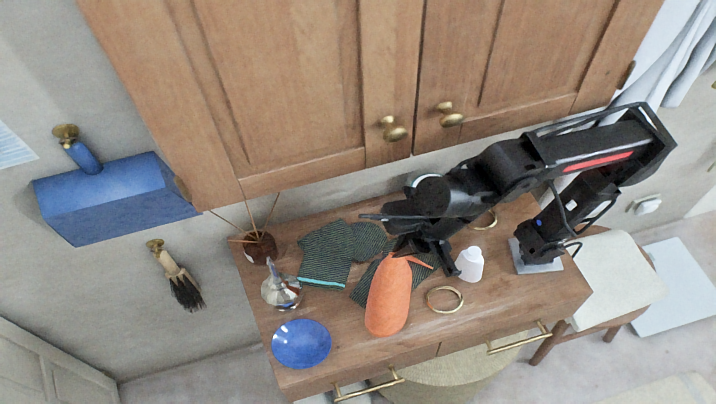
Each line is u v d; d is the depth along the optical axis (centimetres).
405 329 129.3
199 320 179.5
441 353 140.6
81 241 118.8
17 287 132.7
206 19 63.0
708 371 206.1
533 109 97.1
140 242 131.4
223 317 183.0
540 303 131.6
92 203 102.7
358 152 93.0
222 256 148.4
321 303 132.4
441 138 96.5
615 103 123.7
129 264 138.3
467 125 95.4
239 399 204.2
